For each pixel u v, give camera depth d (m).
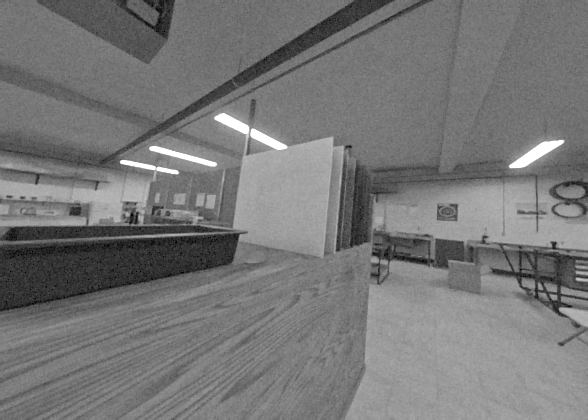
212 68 1.879
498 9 1.096
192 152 4.666
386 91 2.077
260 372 0.209
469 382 1.154
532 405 1.026
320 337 0.324
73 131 3.722
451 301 2.344
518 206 3.887
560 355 1.447
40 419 0.090
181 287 0.165
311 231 0.336
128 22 0.908
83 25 0.935
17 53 1.823
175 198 3.189
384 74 1.837
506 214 3.971
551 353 1.465
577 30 1.337
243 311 0.187
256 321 0.202
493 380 1.179
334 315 0.370
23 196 4.221
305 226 0.345
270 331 0.220
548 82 1.825
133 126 2.965
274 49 1.624
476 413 0.966
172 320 0.135
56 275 0.129
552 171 3.692
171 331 0.135
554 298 2.636
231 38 1.543
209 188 2.594
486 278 3.452
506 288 2.952
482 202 4.210
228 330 0.174
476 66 1.498
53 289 0.128
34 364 0.088
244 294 0.188
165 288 0.161
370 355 1.338
